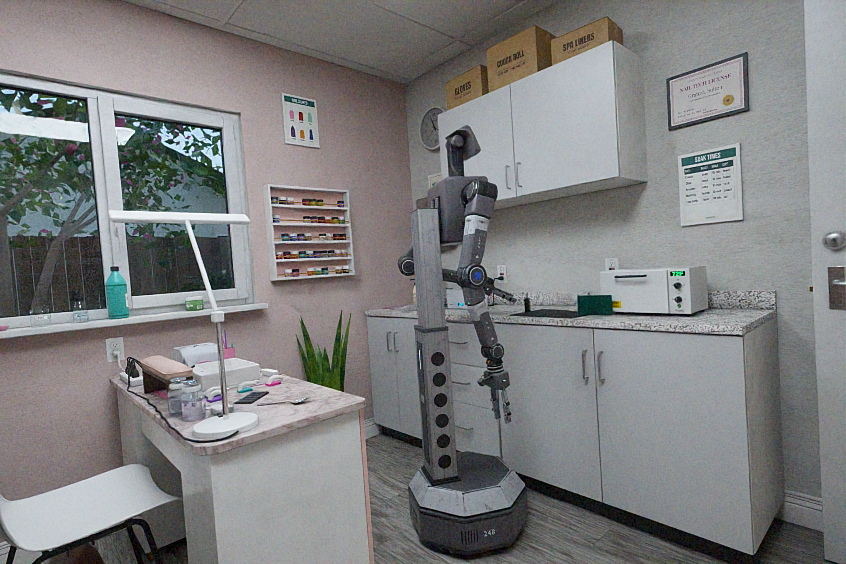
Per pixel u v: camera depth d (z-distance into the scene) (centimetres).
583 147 213.6
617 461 191.1
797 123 181.1
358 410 146.6
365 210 322.6
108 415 219.3
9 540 123.7
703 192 205.3
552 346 209.9
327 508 138.4
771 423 179.8
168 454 159.7
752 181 193.1
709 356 162.9
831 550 166.2
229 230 263.5
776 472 183.6
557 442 211.9
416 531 202.9
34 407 201.4
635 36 223.3
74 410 210.7
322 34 268.9
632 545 183.3
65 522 144.4
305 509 133.5
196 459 125.1
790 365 188.4
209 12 239.9
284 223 273.9
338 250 300.4
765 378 174.8
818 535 182.6
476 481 191.3
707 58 201.9
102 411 217.7
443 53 302.9
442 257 333.1
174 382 145.9
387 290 334.5
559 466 212.1
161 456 196.7
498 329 232.6
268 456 126.3
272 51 278.3
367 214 323.7
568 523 201.2
